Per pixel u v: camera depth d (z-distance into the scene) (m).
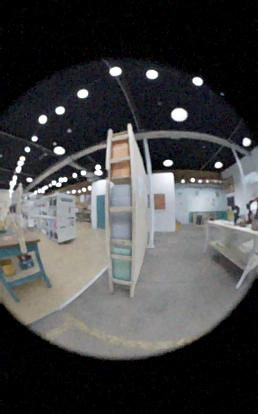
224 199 4.100
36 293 0.436
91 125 2.265
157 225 4.207
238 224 0.529
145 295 0.759
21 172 3.810
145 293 0.795
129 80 0.553
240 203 2.272
